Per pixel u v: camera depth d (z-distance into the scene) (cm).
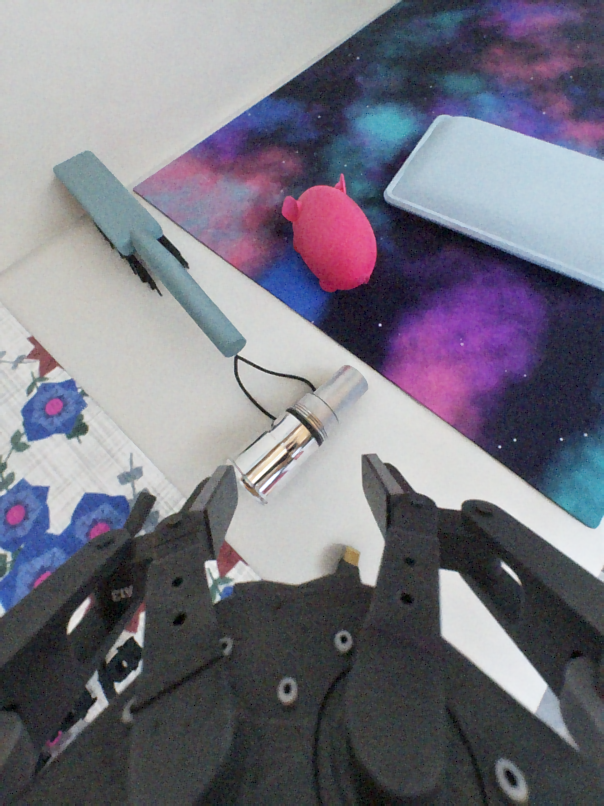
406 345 23.4
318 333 24.2
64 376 23.1
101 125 25.8
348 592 5.7
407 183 25.7
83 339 24.4
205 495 9.8
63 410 22.1
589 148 30.8
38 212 26.3
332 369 23.1
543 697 65.7
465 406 21.6
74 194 22.7
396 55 37.1
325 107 33.8
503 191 24.2
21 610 5.7
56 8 20.1
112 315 25.1
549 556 6.1
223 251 26.9
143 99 27.0
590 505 19.3
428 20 39.8
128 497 20.0
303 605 5.4
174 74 27.6
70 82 22.8
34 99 21.9
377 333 23.8
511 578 7.6
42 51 20.8
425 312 24.4
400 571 5.4
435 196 24.8
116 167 28.7
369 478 11.4
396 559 5.7
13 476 20.6
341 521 19.5
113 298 25.7
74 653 6.0
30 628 5.3
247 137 32.2
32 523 19.5
